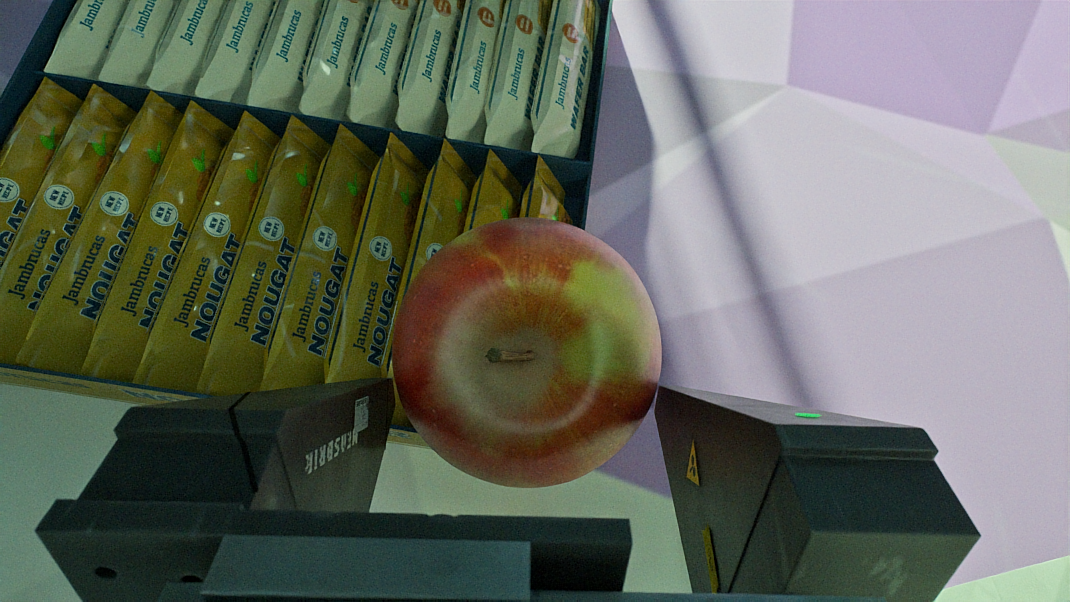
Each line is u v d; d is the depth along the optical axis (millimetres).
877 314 325
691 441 157
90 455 273
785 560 103
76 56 308
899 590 103
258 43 321
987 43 397
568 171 312
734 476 127
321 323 271
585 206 306
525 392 175
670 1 389
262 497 99
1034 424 310
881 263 336
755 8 392
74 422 277
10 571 255
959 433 306
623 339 172
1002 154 367
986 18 405
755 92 369
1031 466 303
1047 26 406
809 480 101
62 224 274
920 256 339
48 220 270
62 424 276
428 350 171
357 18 327
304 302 266
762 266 330
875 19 397
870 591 103
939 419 308
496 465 173
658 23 382
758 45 382
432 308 172
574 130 322
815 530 94
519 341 180
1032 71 392
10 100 290
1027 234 349
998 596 280
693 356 309
